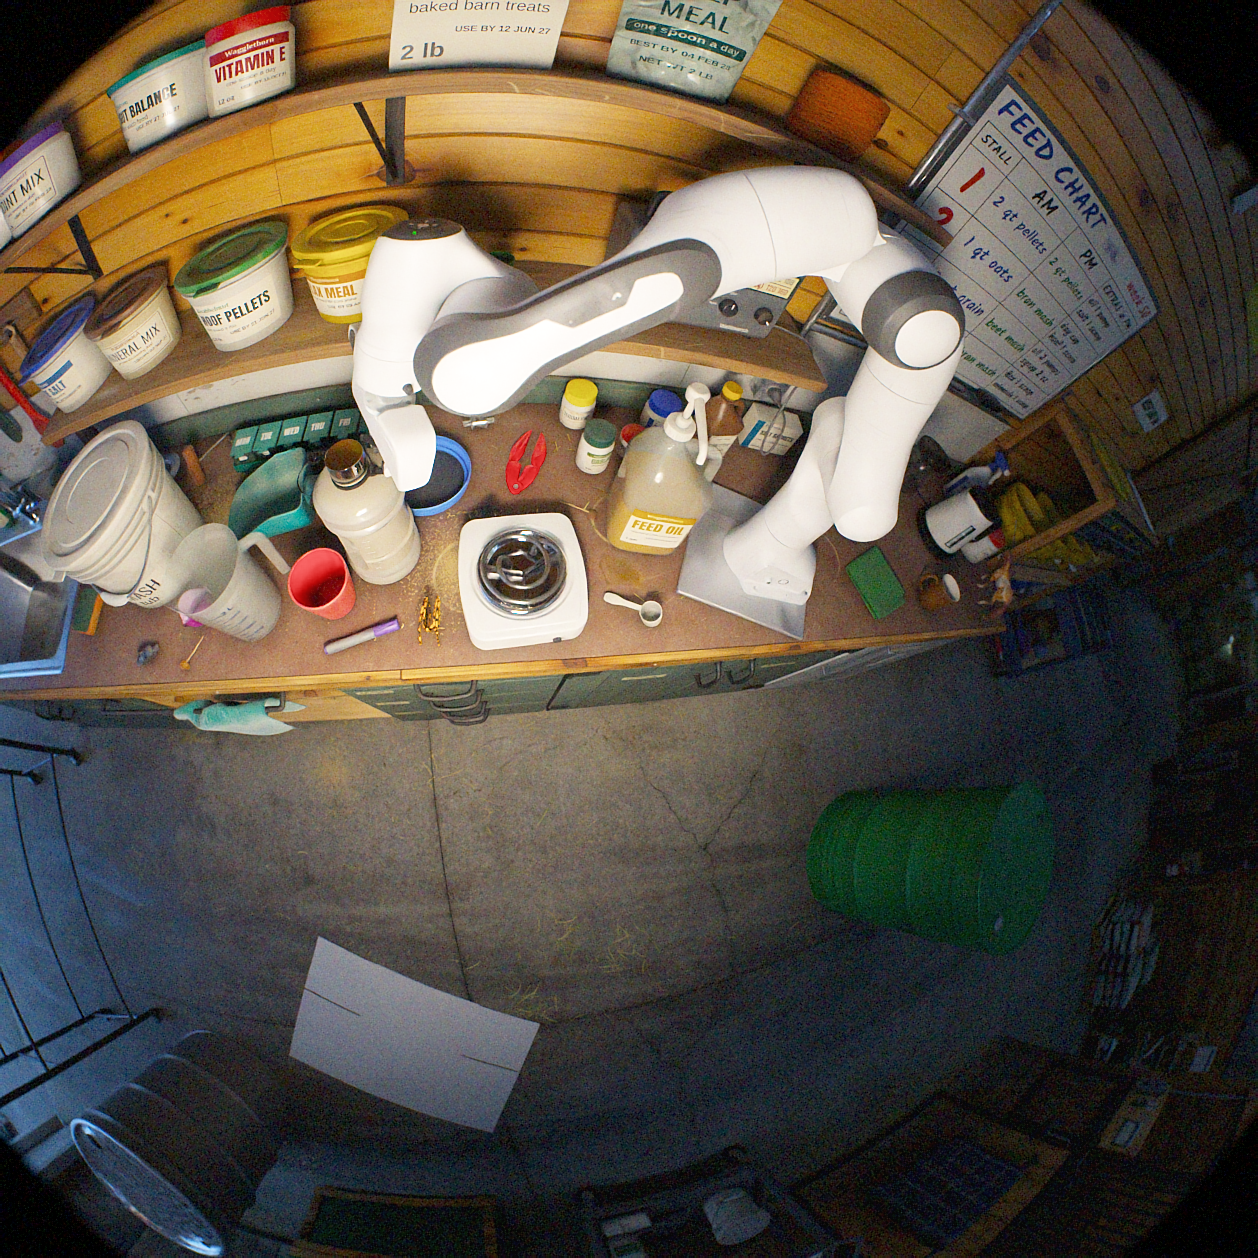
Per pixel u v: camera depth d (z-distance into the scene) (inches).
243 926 42.00
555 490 33.30
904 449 18.73
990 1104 43.49
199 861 42.49
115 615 20.75
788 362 24.81
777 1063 54.85
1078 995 77.81
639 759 65.07
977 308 23.54
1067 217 11.08
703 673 45.54
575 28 6.94
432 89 6.30
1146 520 38.07
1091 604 79.78
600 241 21.44
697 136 14.08
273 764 50.76
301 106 4.77
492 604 27.44
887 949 65.87
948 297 9.03
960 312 9.37
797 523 27.54
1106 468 30.52
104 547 14.28
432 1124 39.18
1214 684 190.91
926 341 10.40
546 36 5.83
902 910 45.76
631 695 54.62
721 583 34.23
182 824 43.06
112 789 39.14
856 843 57.29
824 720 75.05
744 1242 30.69
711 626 33.43
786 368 24.49
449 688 36.29
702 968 58.01
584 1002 52.57
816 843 66.24
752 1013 57.18
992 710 90.02
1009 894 35.99
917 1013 63.12
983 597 45.38
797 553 30.86
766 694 73.35
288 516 24.43
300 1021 39.52
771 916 62.92
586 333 11.15
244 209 11.17
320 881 48.26
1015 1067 50.49
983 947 33.26
